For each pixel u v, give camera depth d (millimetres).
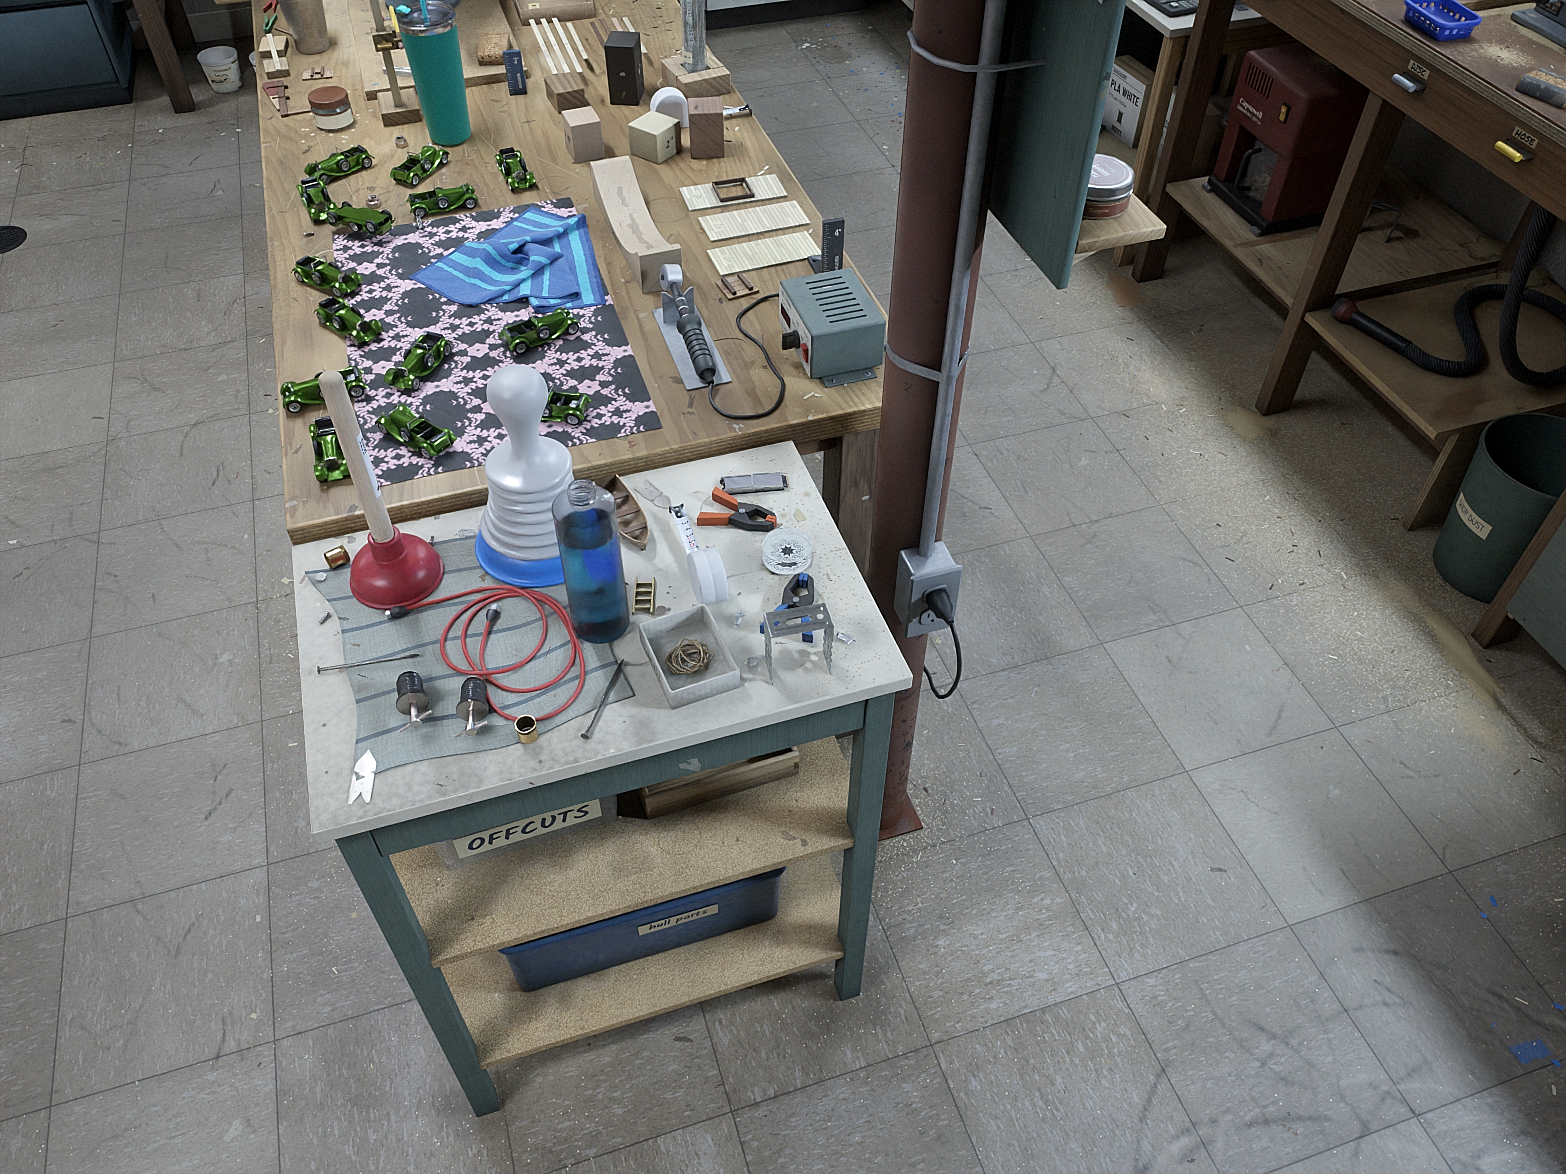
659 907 1571
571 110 1912
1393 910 1907
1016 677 2228
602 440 1459
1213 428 2719
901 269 1244
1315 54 2645
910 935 1878
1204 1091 1715
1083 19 983
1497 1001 1806
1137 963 1846
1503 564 2270
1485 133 1991
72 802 2042
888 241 3256
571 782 1203
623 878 1433
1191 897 1923
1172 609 2344
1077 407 2770
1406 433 2708
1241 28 2783
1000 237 3270
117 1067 1737
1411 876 1948
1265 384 2714
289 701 2189
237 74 3840
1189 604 2353
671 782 1520
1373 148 2282
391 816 1128
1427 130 2877
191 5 4047
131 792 2056
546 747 1174
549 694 1218
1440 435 2285
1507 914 1903
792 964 1676
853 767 1388
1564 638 2067
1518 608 2147
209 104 3804
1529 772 2086
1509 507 2188
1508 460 2355
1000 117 1134
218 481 2595
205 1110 1696
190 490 2575
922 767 2092
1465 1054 1751
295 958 1851
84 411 2757
